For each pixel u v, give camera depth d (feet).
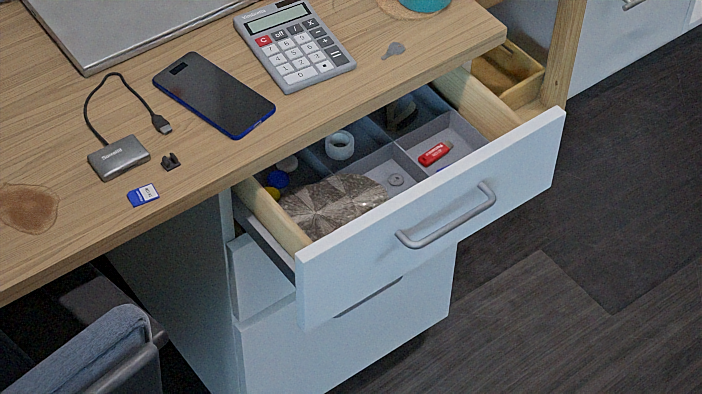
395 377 6.873
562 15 6.938
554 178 7.861
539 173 5.215
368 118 5.384
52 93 4.876
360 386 6.832
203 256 5.492
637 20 7.867
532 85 7.385
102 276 4.564
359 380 6.858
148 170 4.616
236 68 4.983
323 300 4.762
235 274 5.248
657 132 8.137
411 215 4.762
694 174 7.897
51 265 4.320
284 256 4.842
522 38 7.862
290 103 4.856
